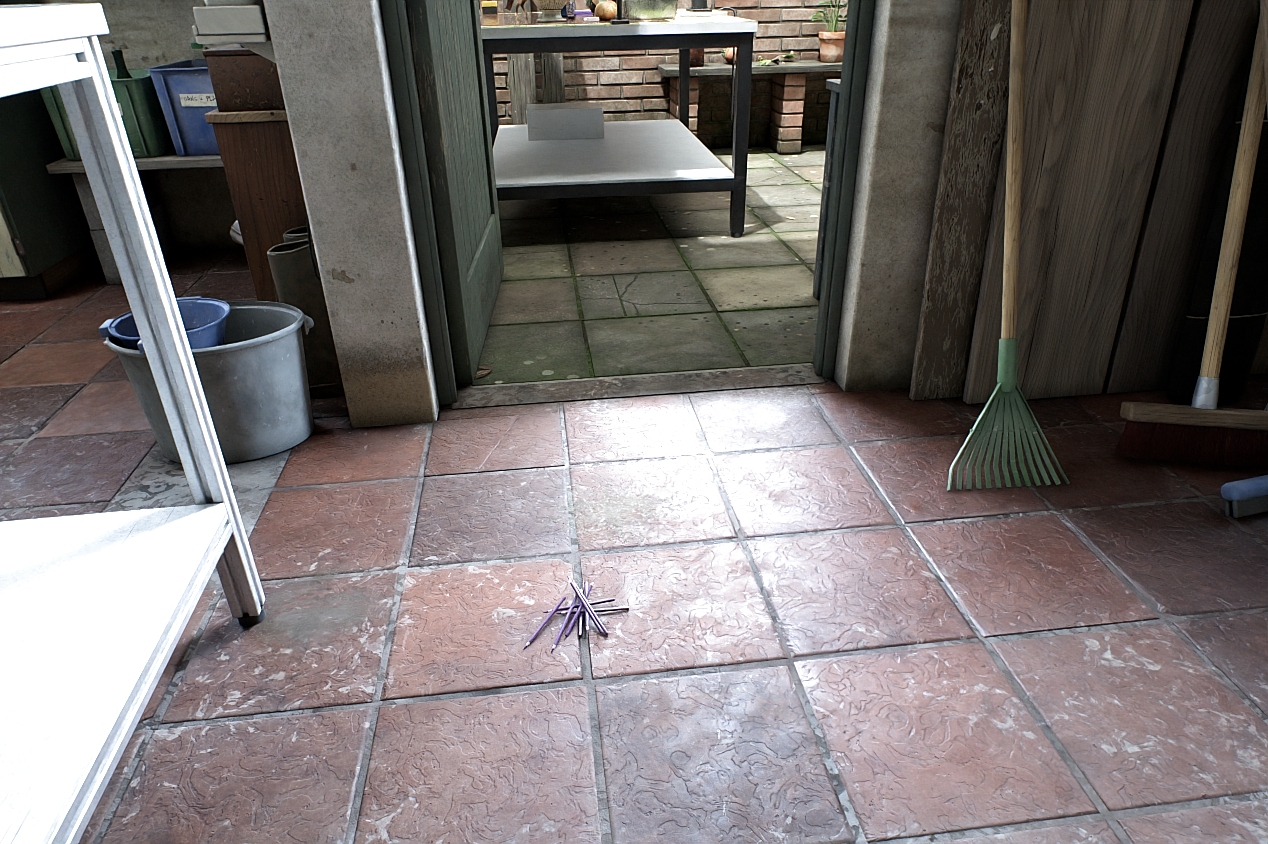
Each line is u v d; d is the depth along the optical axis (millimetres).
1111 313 1822
